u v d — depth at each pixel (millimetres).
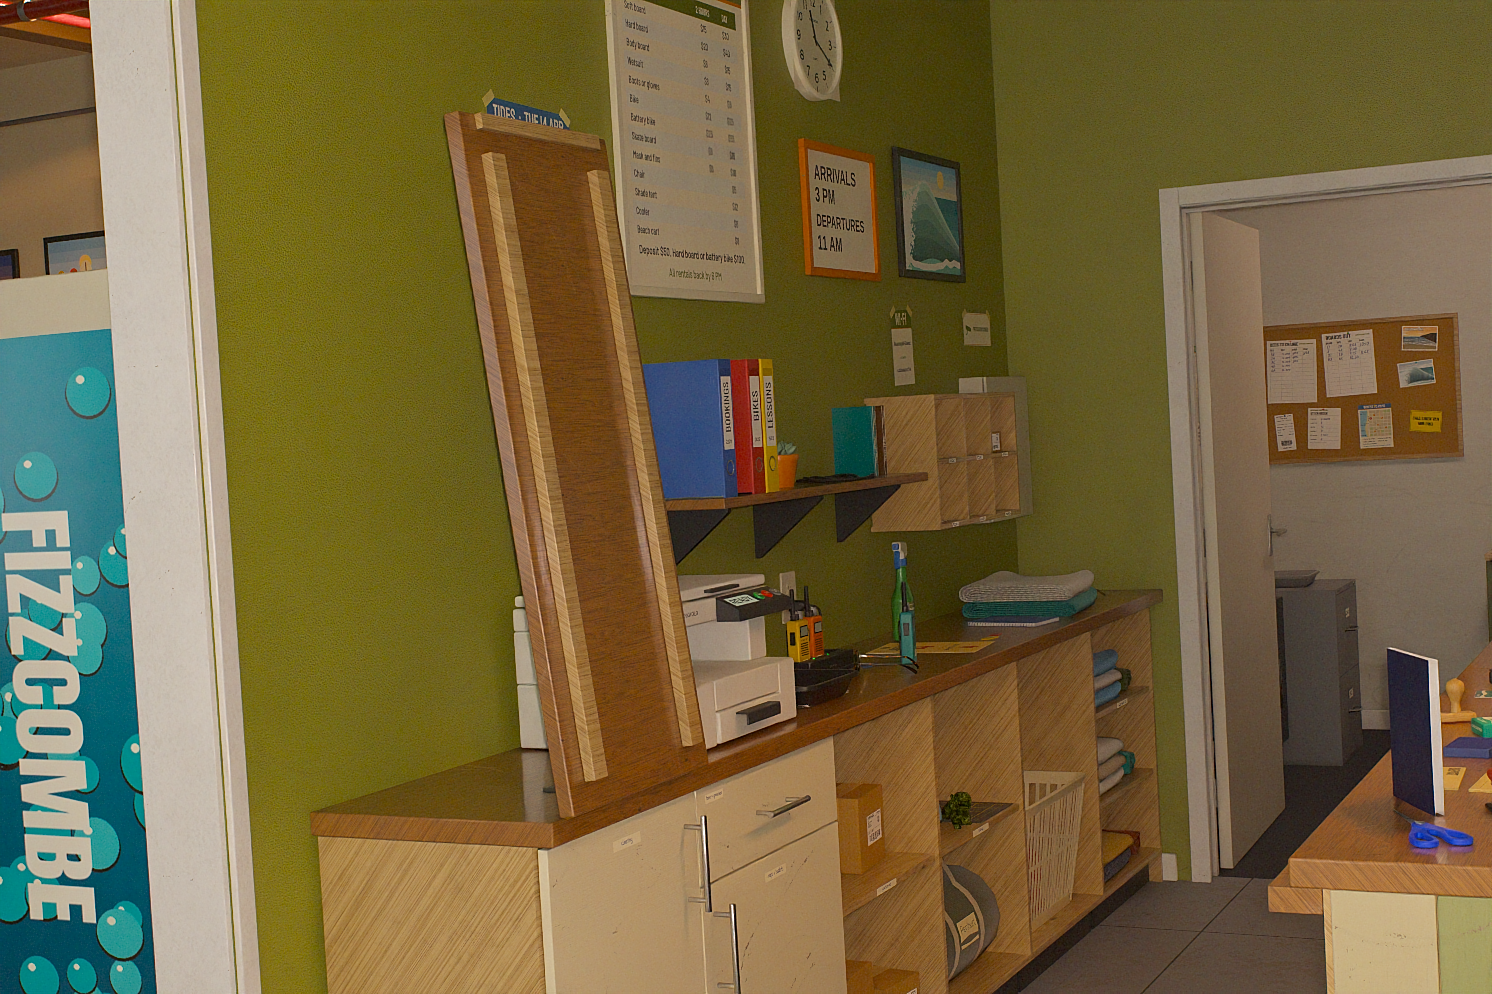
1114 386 6322
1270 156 6064
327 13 3407
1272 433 9012
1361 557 8883
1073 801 5618
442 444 3664
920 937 4657
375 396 3491
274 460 3247
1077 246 6348
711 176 4637
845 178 5329
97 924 3421
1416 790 2833
